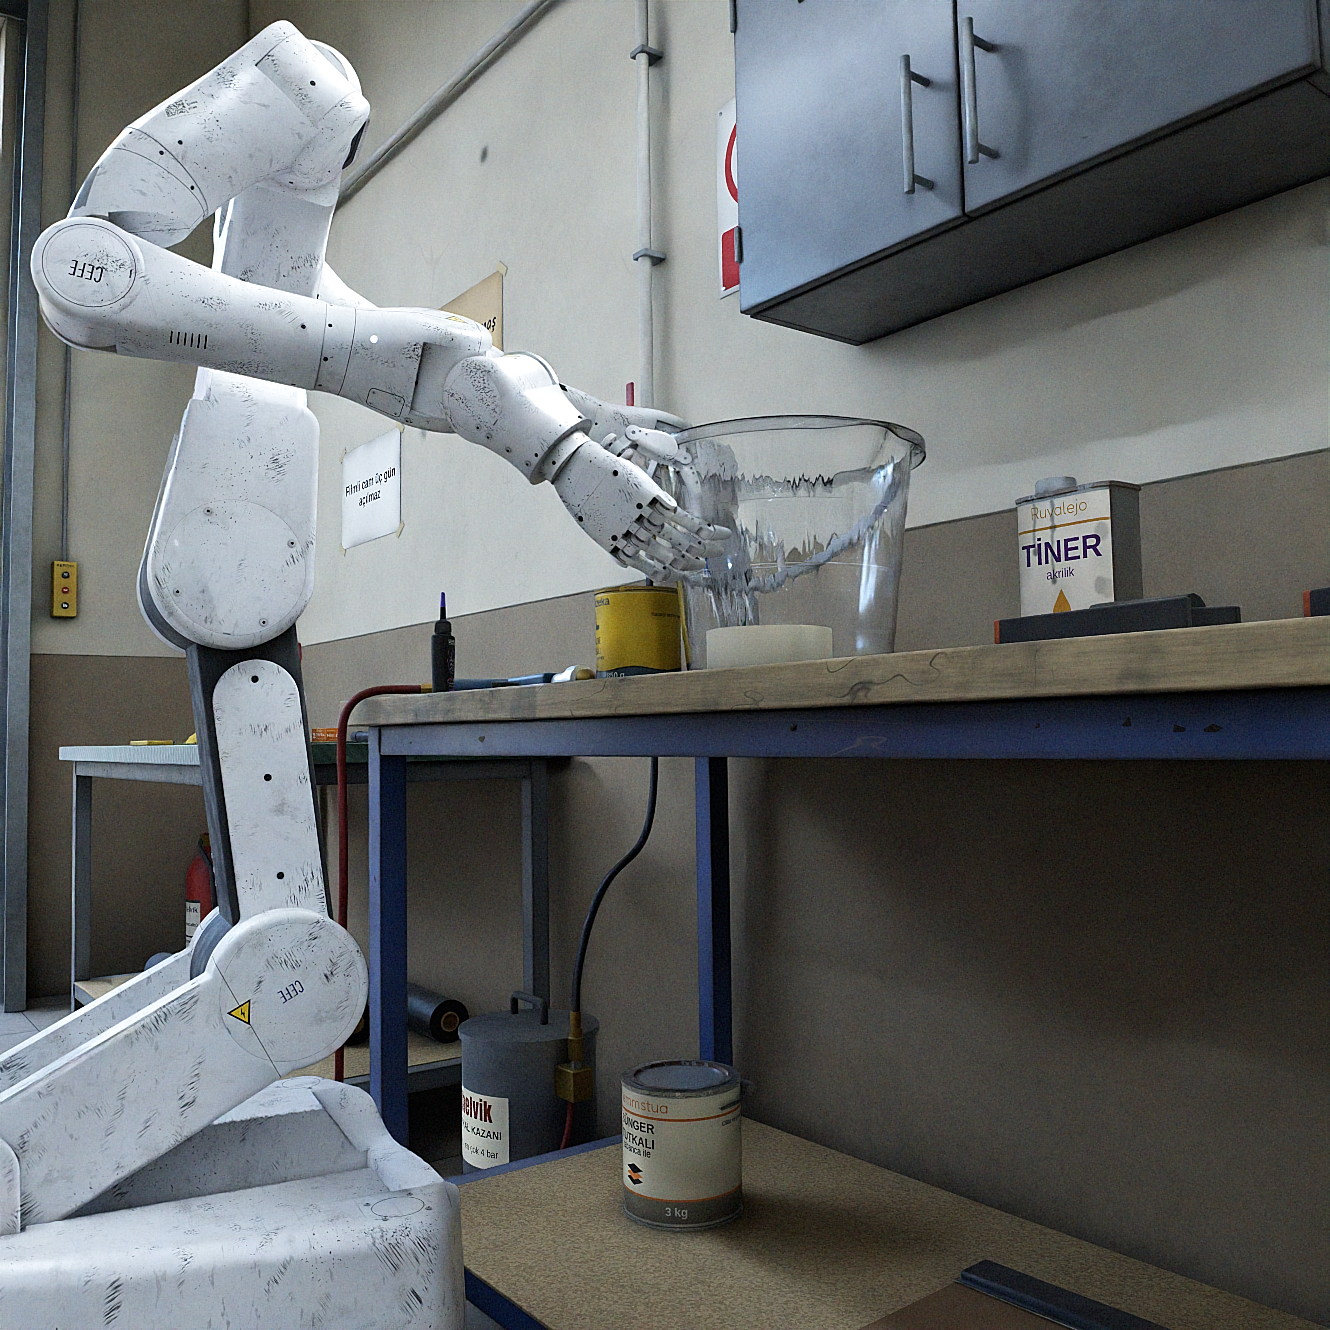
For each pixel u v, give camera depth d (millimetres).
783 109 1627
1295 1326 1210
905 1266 1378
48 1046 1205
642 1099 1517
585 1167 1720
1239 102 1127
